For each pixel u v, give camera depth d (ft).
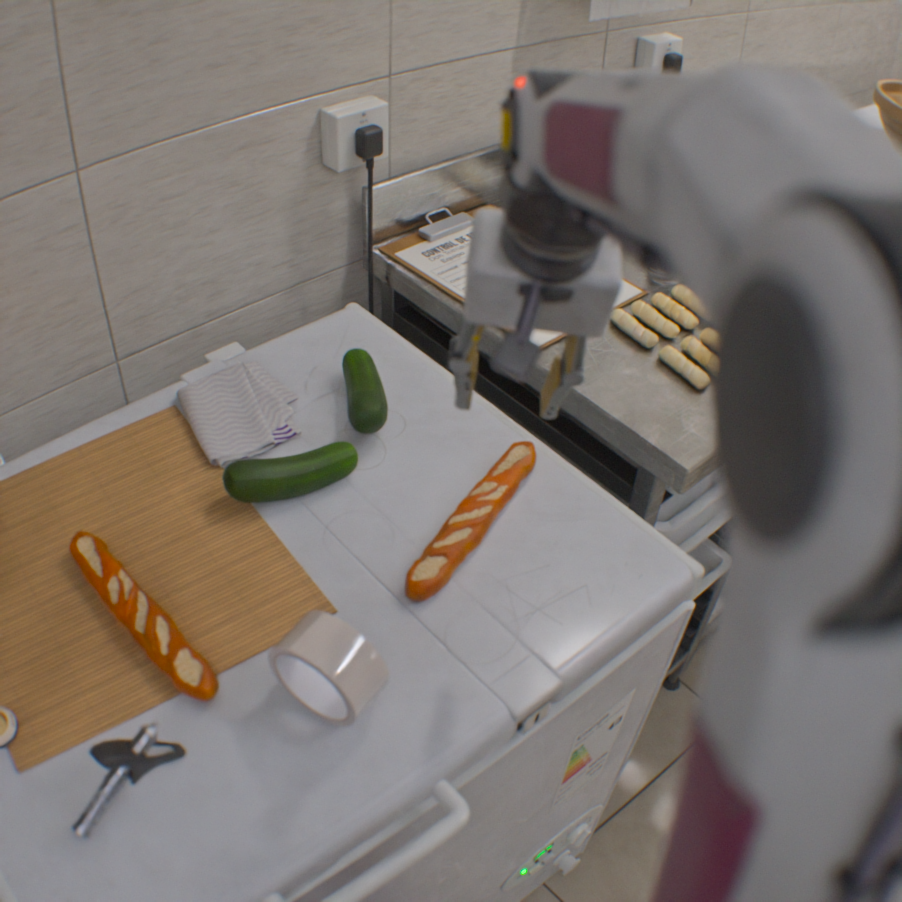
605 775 3.872
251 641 2.698
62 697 2.500
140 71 3.018
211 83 3.251
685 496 4.026
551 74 1.504
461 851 3.068
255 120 3.491
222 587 2.848
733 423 0.650
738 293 0.633
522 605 2.848
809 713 0.631
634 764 5.356
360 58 3.639
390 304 4.378
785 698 0.642
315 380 3.650
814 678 0.620
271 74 3.405
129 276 3.524
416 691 2.603
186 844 2.198
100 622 2.717
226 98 3.338
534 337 3.717
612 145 1.039
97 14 2.759
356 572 2.930
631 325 3.734
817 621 0.619
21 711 2.448
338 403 3.548
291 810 2.299
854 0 6.039
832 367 0.523
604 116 1.076
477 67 4.095
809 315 0.539
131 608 2.663
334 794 2.343
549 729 2.831
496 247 1.856
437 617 2.806
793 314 0.553
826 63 6.279
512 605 2.848
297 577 2.891
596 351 3.686
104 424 3.422
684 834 0.815
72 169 3.070
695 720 0.795
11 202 2.971
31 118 2.833
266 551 2.967
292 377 3.661
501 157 4.452
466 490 3.218
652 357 3.670
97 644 2.654
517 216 1.696
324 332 3.894
